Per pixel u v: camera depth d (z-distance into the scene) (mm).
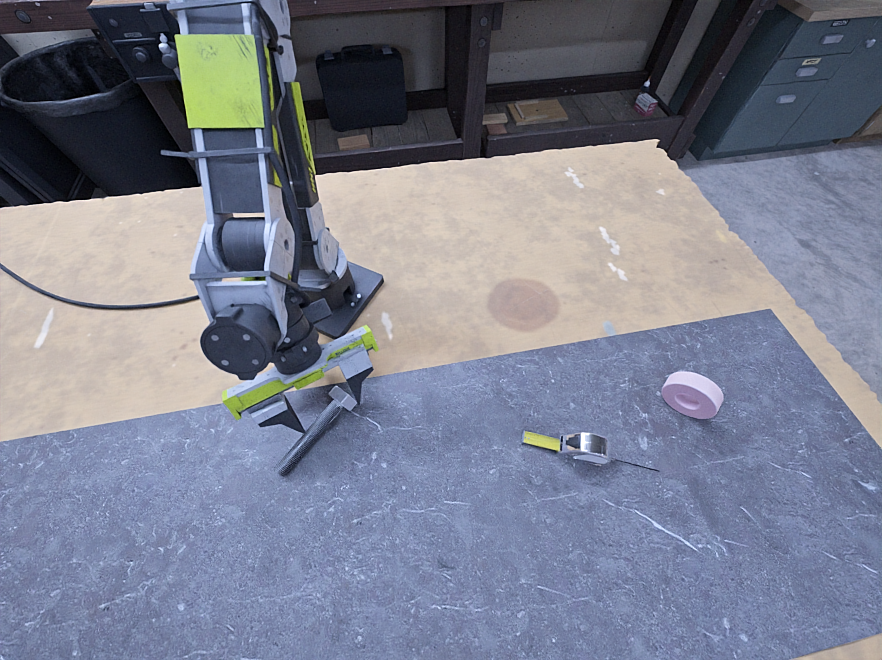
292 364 429
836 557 451
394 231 734
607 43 2154
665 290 664
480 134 1852
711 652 403
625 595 429
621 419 537
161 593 425
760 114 2088
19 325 612
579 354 592
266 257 342
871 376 1605
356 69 1777
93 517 465
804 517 473
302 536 456
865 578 440
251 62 327
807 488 491
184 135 1593
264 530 459
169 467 496
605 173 836
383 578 435
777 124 2171
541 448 515
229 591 427
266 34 346
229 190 351
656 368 581
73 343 595
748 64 1980
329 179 814
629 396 556
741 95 2043
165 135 1680
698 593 431
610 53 2204
